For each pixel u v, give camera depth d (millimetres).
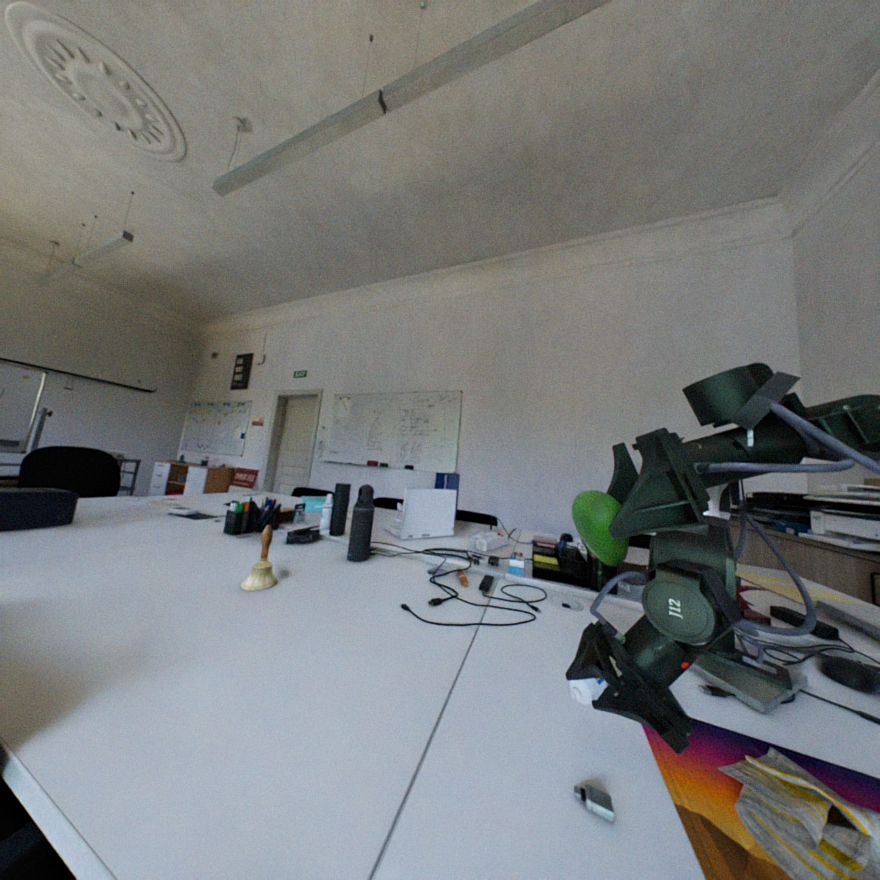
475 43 1182
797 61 1479
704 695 453
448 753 324
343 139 2027
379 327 3749
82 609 541
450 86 1696
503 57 1559
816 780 317
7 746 296
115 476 1995
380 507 2056
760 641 631
